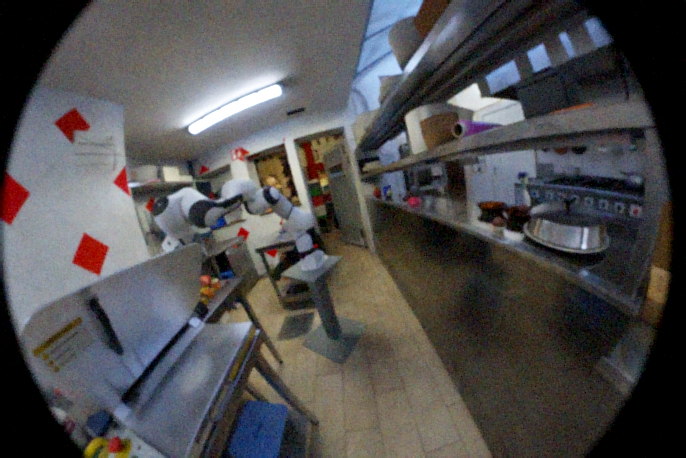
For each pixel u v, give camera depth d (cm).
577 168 75.4
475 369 49.2
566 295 16.5
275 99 162.8
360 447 49.6
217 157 242.3
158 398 18.6
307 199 262.6
